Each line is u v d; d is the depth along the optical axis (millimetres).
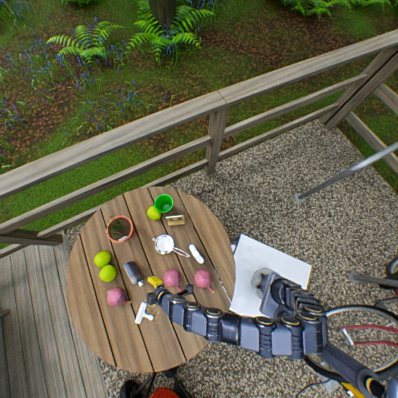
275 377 1325
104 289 747
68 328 1436
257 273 880
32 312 1474
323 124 2189
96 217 857
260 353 317
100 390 1294
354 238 1698
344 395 1280
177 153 1282
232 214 1786
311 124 2187
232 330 340
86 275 766
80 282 755
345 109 1875
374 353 1371
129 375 1330
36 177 817
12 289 1534
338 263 1619
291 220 1763
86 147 874
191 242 818
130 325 701
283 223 1753
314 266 1611
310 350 320
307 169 1964
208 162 1663
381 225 1742
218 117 1080
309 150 2052
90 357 1367
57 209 1186
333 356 413
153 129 911
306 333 325
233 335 336
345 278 1573
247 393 1291
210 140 1334
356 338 1409
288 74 1062
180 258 793
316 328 340
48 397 1276
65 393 1284
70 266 778
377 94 1584
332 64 1100
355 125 1873
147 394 1011
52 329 1432
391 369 807
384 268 1595
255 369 1344
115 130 910
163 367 652
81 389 1294
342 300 1510
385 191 1873
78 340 1407
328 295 1525
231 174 1940
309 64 1097
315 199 1841
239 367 1350
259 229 1733
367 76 1576
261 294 846
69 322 1459
